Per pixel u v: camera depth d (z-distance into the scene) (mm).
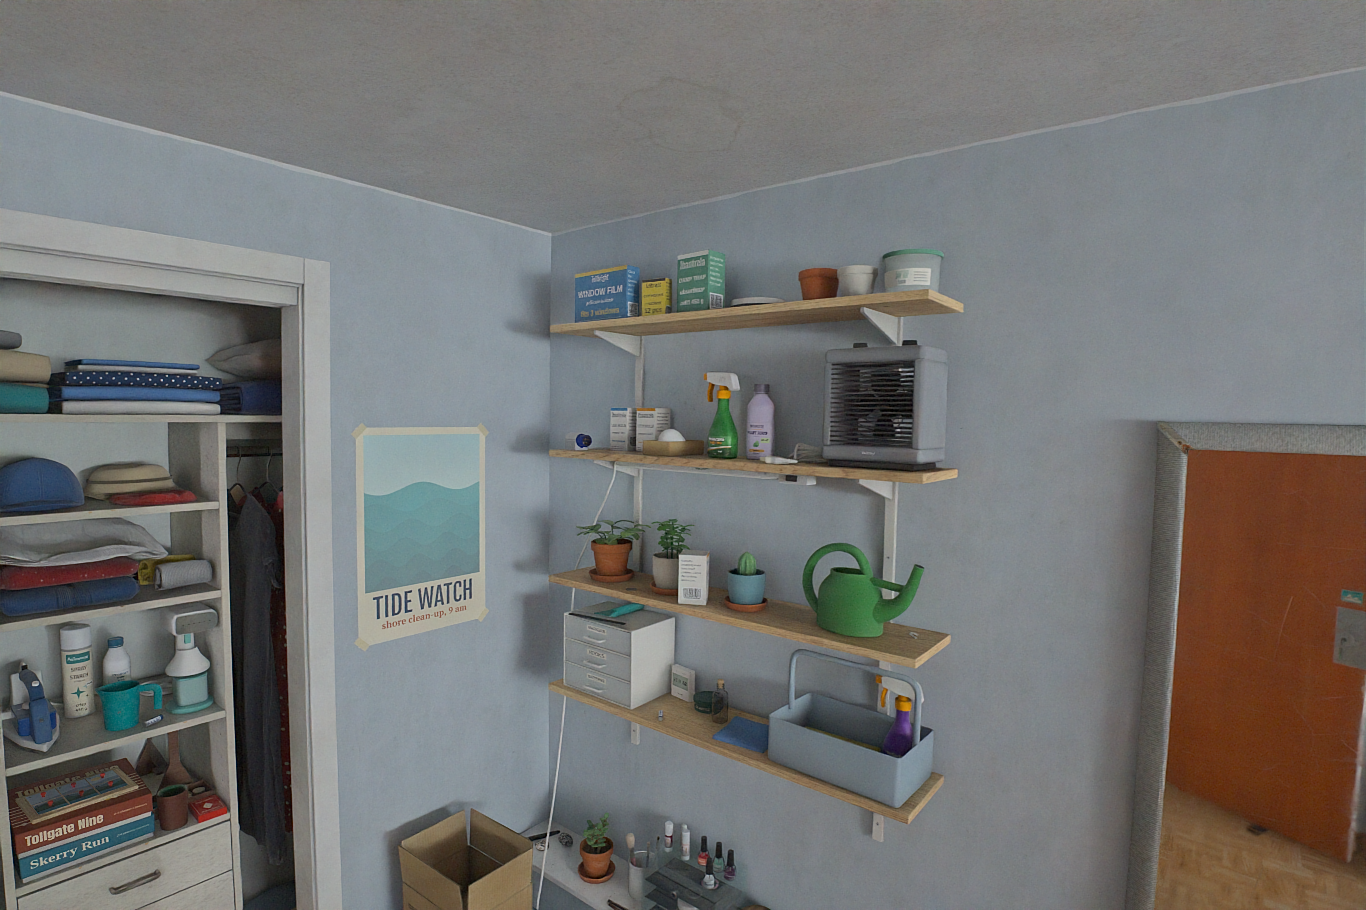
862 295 1328
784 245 1666
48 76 1130
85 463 1884
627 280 1765
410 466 1841
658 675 1844
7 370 1498
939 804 1476
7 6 923
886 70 1107
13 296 1747
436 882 1652
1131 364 1237
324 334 1638
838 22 972
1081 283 1281
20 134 1205
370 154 1507
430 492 1890
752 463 1494
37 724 1549
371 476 1758
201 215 1438
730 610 1597
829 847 1642
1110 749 1274
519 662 2154
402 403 1815
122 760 1846
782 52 1059
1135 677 1247
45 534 1720
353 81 1166
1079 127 1272
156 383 1723
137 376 1688
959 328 1422
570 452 1842
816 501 1636
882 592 1530
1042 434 1332
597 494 2083
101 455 1912
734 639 1793
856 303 1336
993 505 1392
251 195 1510
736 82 1160
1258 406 1125
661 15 964
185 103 1245
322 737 1674
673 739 1931
